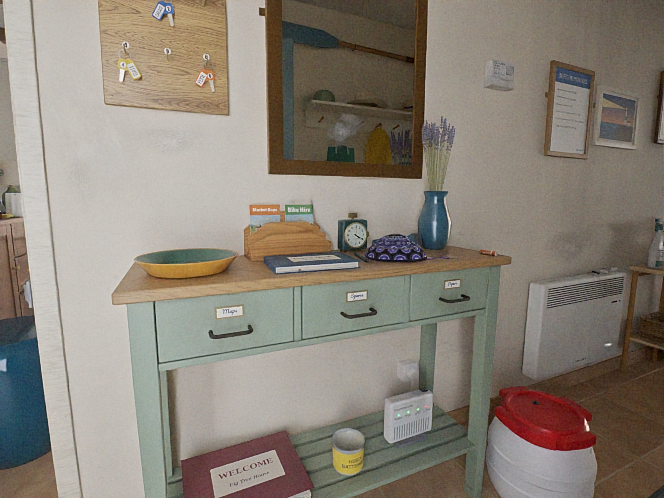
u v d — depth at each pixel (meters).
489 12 1.286
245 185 1.005
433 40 1.202
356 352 1.232
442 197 1.114
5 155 2.805
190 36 0.885
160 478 0.696
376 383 1.285
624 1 1.603
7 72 2.744
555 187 1.558
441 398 1.431
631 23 1.644
